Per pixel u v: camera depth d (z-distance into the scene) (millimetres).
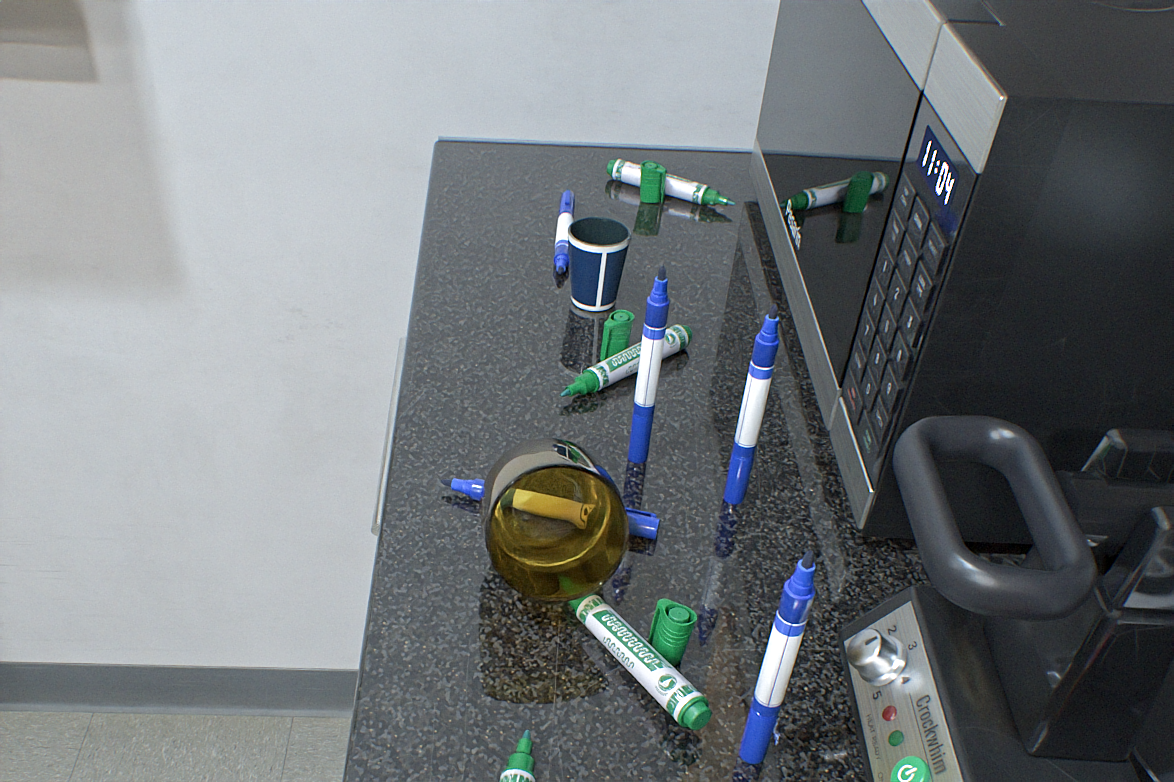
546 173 1048
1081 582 411
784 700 583
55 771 1609
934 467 458
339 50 1039
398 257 1185
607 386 791
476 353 815
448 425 749
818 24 831
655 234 966
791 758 555
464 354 813
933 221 561
